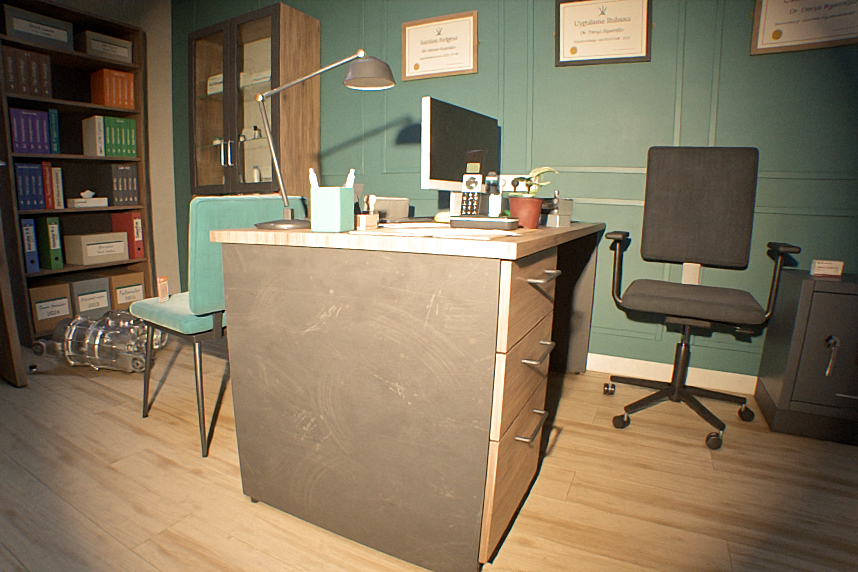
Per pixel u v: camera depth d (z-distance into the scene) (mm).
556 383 2183
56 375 2191
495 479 897
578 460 1498
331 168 2905
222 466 1461
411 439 973
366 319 972
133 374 2245
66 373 2224
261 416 1191
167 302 1634
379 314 954
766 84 1731
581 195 2218
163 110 3490
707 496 1253
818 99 1654
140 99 2993
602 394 2040
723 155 1765
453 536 967
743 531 1093
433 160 1725
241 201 1421
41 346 2145
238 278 1138
